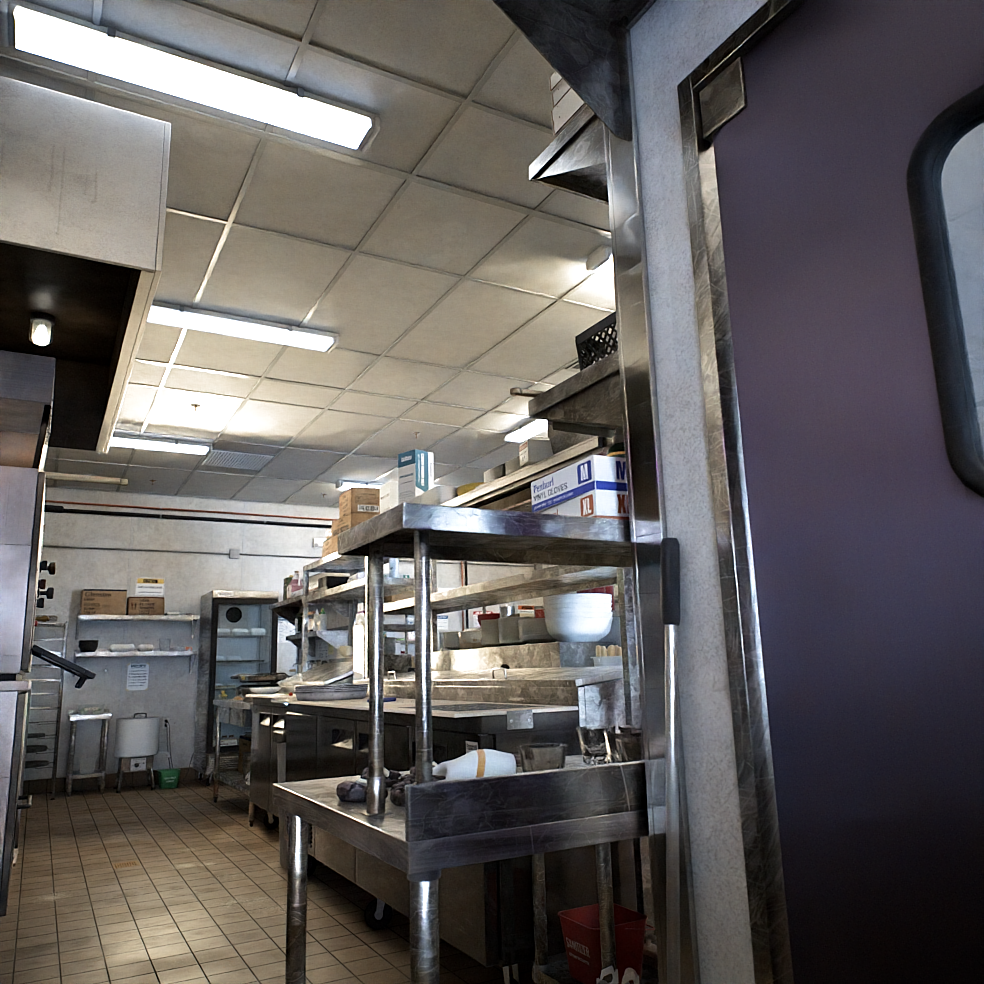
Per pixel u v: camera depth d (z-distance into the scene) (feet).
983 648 2.909
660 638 4.296
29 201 8.126
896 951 3.109
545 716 9.030
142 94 9.479
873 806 3.240
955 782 2.960
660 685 4.268
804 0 3.879
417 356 17.627
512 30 8.690
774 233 3.930
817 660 3.525
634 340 4.689
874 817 3.232
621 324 4.811
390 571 17.893
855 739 3.333
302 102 9.389
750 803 3.716
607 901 7.211
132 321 9.826
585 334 5.834
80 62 8.637
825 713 3.469
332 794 5.199
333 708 12.944
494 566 36.517
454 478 28.976
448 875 8.997
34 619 11.531
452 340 16.825
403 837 3.790
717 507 4.044
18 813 12.104
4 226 7.968
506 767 4.375
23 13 8.036
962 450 3.002
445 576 35.223
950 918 2.939
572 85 4.807
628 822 4.276
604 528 4.540
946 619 3.036
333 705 11.972
